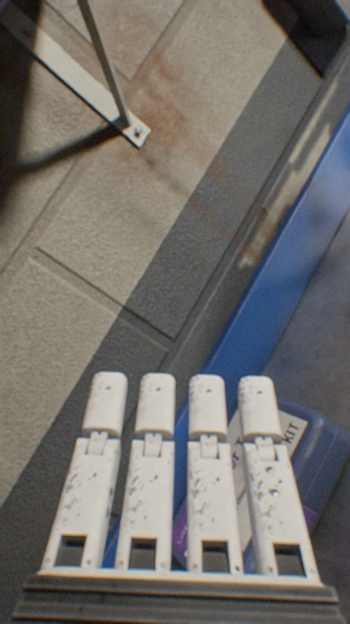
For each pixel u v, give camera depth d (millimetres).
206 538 133
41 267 469
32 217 461
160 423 172
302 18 591
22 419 473
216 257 564
